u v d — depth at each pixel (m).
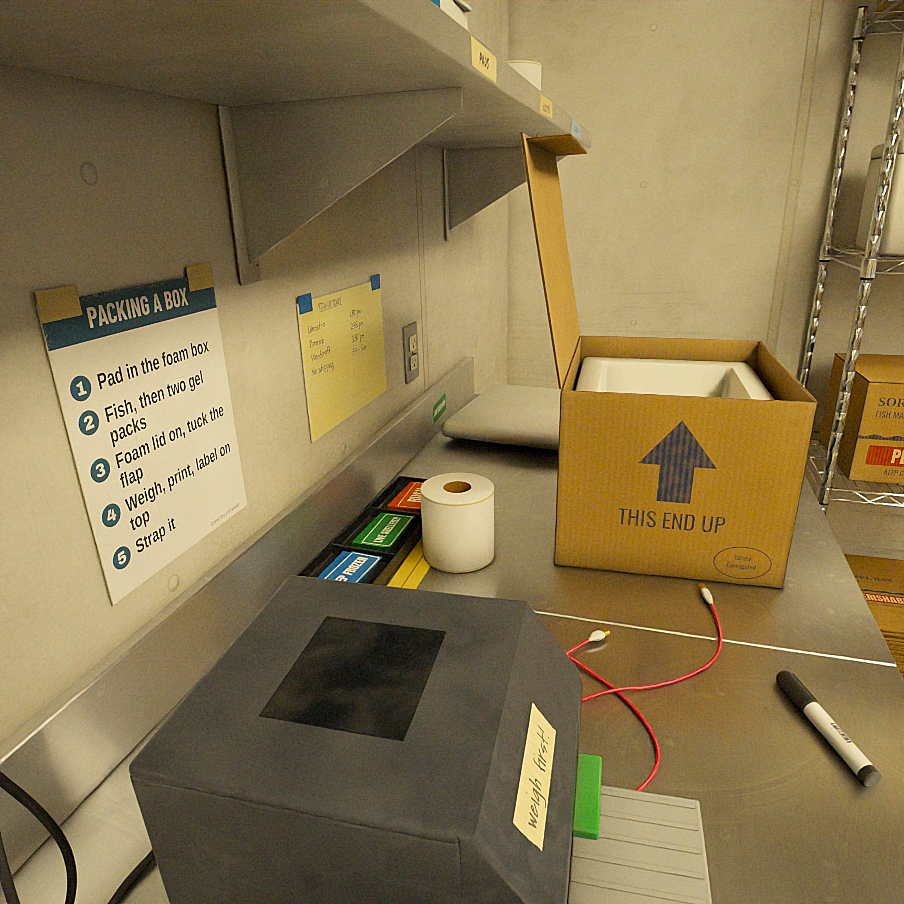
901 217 1.390
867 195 1.578
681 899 0.395
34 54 0.422
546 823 0.351
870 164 1.573
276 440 0.849
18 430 0.493
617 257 1.953
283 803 0.322
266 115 0.680
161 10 0.343
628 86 1.782
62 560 0.542
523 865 0.317
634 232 1.914
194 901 0.375
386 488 1.110
